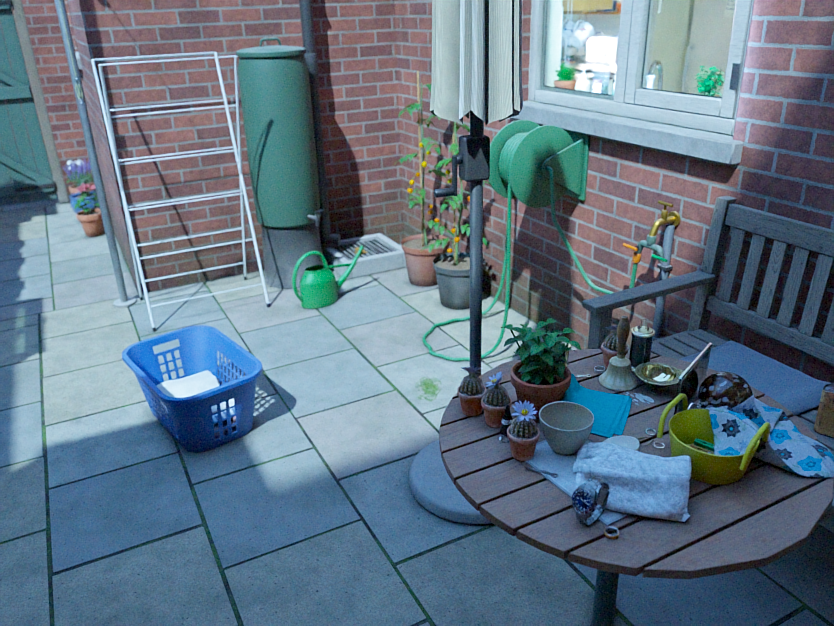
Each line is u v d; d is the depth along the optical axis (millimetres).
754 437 1142
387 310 3695
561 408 1321
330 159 4261
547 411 1312
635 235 2743
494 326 3474
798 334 2094
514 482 1219
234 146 3678
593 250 2988
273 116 3611
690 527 1102
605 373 1518
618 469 1167
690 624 1796
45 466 2514
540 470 1239
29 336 3530
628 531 1098
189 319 3664
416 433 2634
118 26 3491
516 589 1923
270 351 3296
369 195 4470
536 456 1280
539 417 1273
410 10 3956
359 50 4104
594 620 1540
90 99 4261
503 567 1999
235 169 4016
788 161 2096
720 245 2310
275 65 3521
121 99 3614
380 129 4343
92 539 2154
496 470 1251
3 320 3732
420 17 3873
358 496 2307
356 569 2009
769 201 2183
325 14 3940
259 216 3908
